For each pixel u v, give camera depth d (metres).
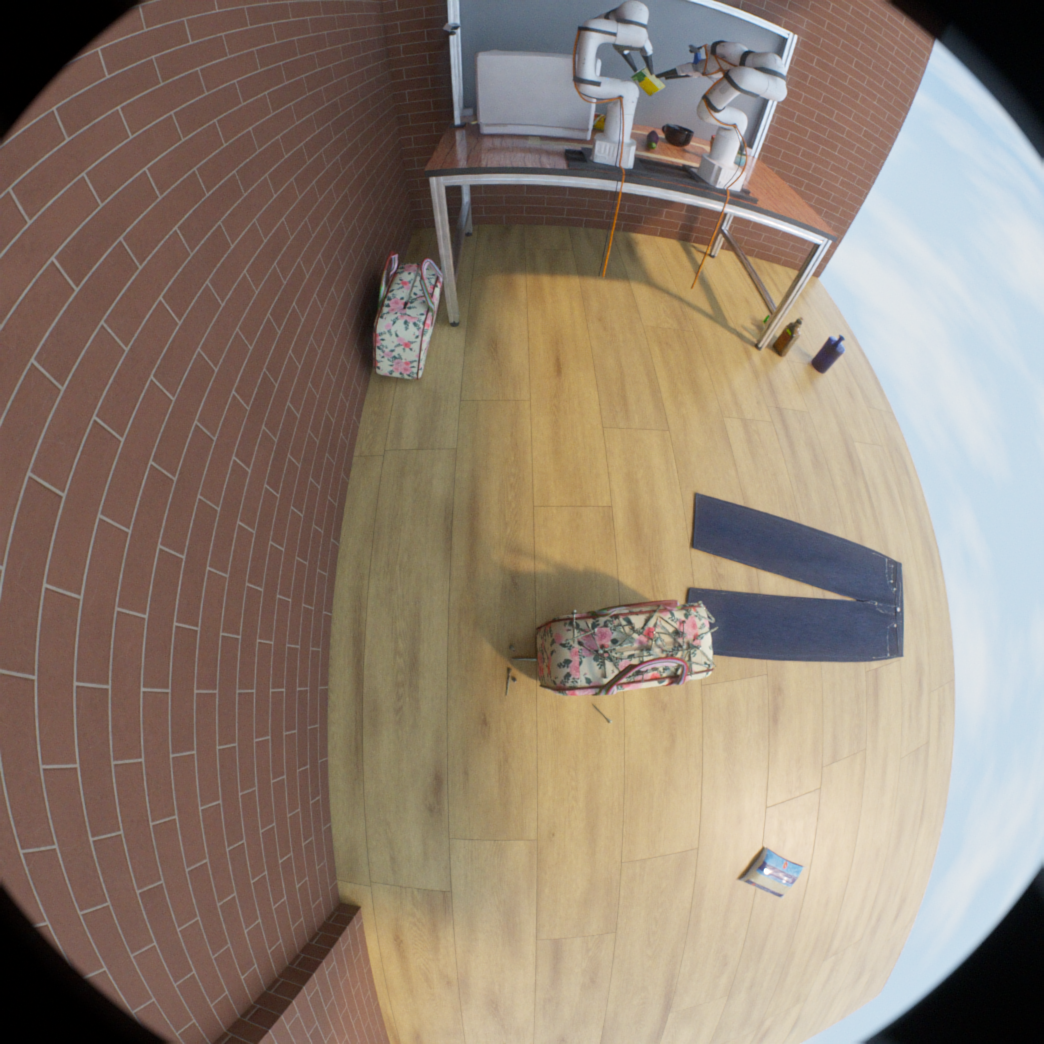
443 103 1.159
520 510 1.252
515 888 0.825
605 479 1.296
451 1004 0.603
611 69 0.931
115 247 0.266
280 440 0.831
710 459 1.334
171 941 0.182
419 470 1.298
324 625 1.057
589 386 1.434
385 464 1.305
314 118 0.627
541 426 1.365
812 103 0.825
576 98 0.823
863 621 1.099
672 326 1.579
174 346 0.449
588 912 0.786
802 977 0.506
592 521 1.242
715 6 0.481
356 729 1.000
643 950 0.706
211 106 0.297
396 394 1.412
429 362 1.469
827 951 0.549
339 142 0.805
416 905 0.787
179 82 0.194
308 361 0.934
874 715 0.972
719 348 1.545
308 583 0.976
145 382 0.399
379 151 1.125
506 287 1.643
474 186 1.625
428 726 1.014
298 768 0.784
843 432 1.414
